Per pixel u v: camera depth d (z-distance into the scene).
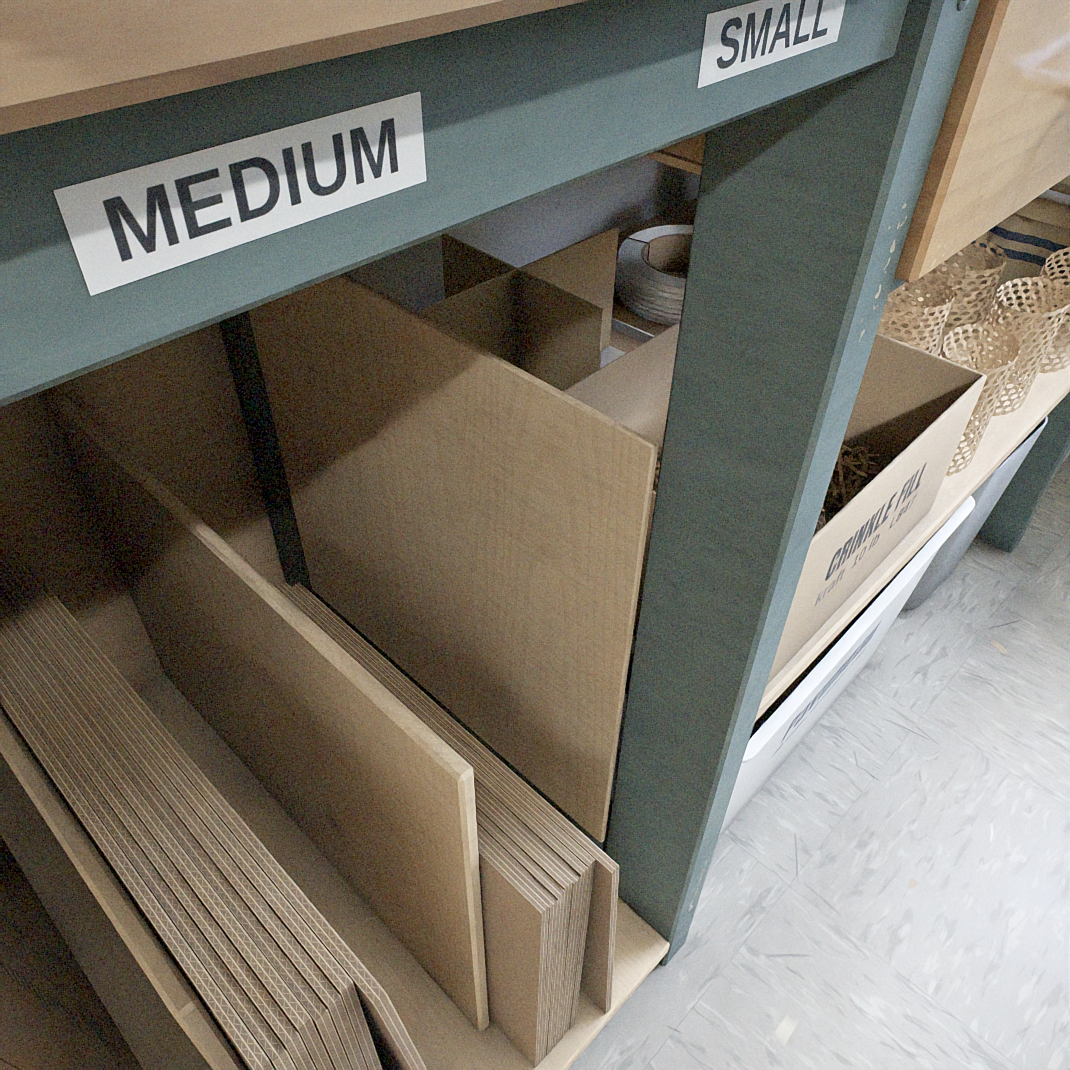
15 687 0.500
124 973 0.794
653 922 0.825
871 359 0.790
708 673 0.575
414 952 0.793
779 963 0.866
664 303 1.062
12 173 0.131
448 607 0.797
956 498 0.841
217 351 0.883
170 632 0.887
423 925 0.716
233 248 0.164
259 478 1.007
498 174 0.203
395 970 0.798
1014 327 0.874
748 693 0.569
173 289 0.159
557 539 0.615
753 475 0.462
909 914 0.903
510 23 0.184
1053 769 1.033
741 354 0.430
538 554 0.642
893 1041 0.815
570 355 0.838
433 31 0.141
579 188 1.235
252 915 0.406
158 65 0.111
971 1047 0.811
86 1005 0.710
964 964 0.867
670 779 0.675
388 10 0.130
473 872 0.564
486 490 0.651
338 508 0.868
